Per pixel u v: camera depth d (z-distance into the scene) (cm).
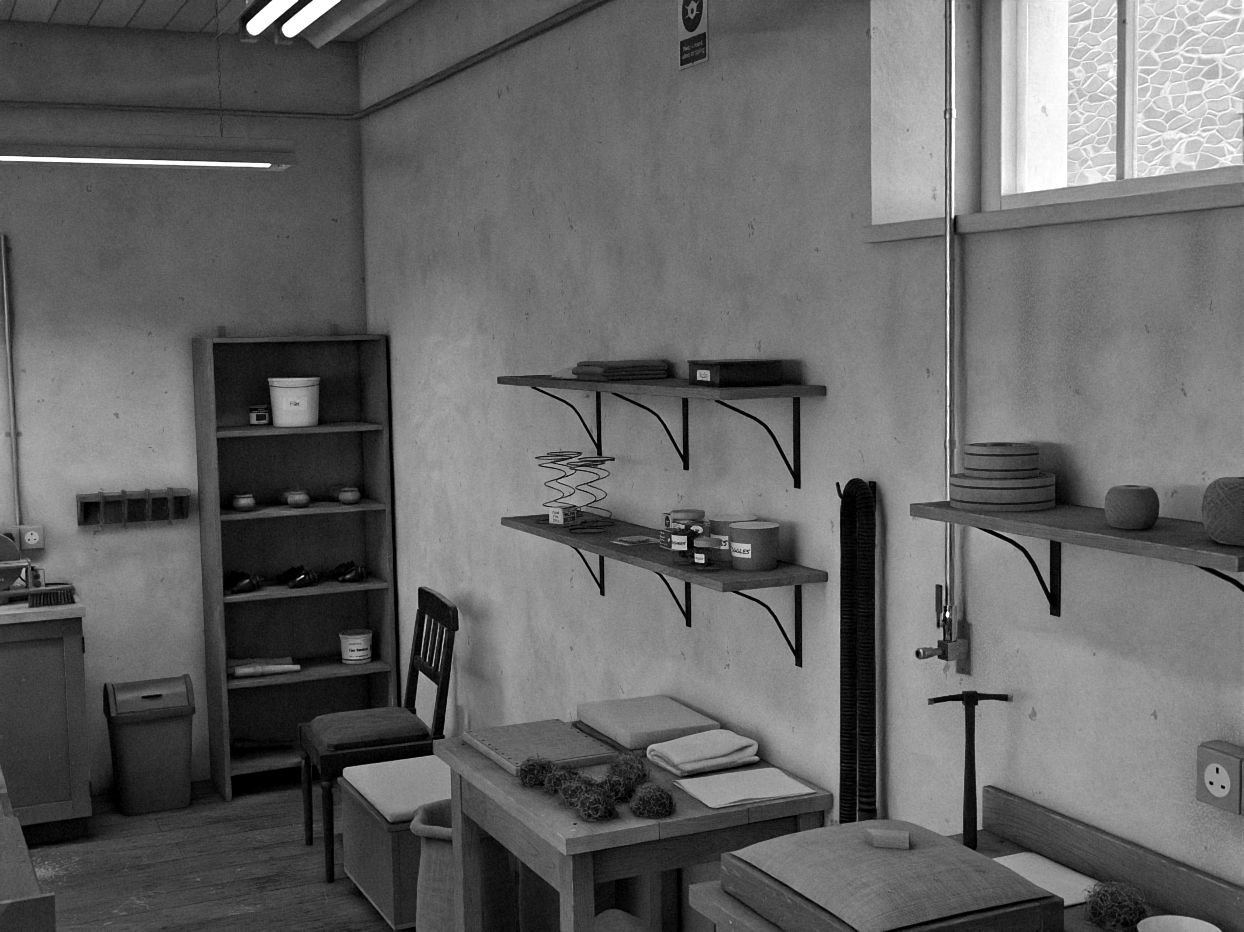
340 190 636.0
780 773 346.1
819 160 325.1
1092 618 257.4
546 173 460.1
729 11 356.1
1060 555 263.5
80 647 548.5
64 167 590.2
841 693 318.8
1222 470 230.3
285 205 626.9
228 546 625.7
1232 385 227.7
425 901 407.7
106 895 501.6
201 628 624.6
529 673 495.3
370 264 634.8
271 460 630.6
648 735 364.1
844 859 237.5
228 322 620.5
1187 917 232.0
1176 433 238.2
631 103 405.3
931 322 293.0
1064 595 263.3
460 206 531.0
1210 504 210.3
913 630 303.7
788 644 341.9
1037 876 257.3
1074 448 259.1
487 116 502.5
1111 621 253.3
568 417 455.0
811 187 328.5
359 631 636.3
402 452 608.4
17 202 584.0
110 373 602.7
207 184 613.2
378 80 610.6
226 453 622.7
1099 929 235.8
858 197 312.8
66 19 577.6
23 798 544.7
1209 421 232.0
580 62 433.4
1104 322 251.1
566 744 366.9
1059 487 263.0
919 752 304.1
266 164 526.2
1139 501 225.9
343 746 510.7
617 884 441.1
